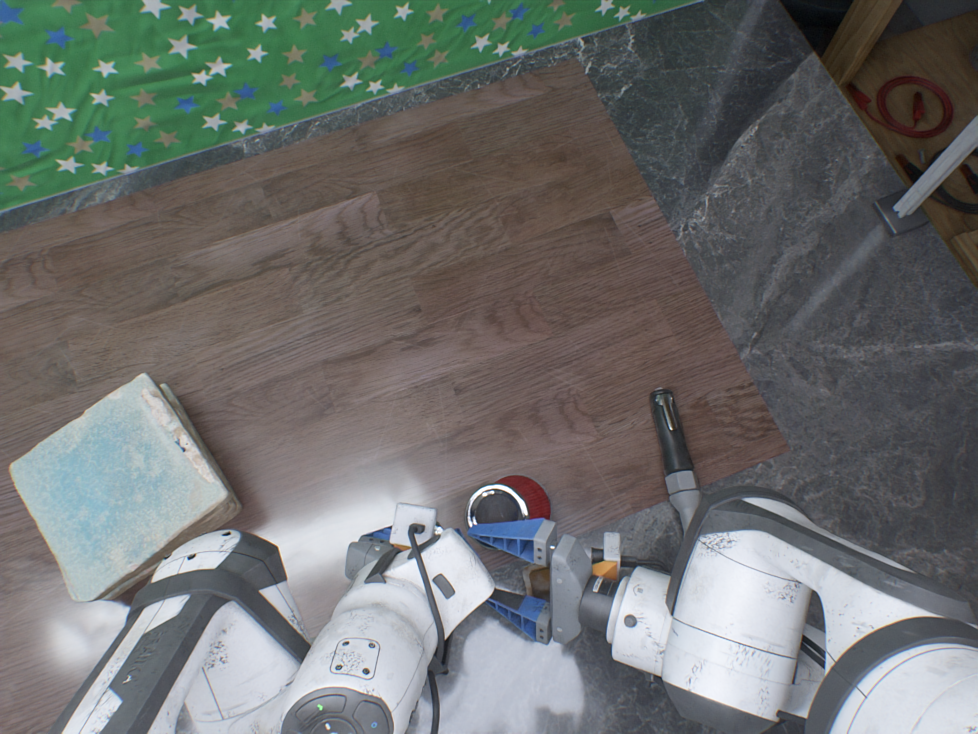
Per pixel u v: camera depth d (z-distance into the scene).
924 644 0.367
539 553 0.688
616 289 1.055
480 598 0.609
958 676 0.338
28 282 1.051
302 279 1.057
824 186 1.123
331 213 1.095
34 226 1.083
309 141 1.140
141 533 0.839
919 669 0.353
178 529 0.838
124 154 1.083
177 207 1.097
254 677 0.516
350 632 0.520
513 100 1.171
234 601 0.505
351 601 0.579
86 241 1.075
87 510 0.849
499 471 0.961
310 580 0.912
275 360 1.013
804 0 1.901
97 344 1.019
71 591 0.844
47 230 1.081
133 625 0.477
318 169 1.122
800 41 1.222
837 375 1.016
